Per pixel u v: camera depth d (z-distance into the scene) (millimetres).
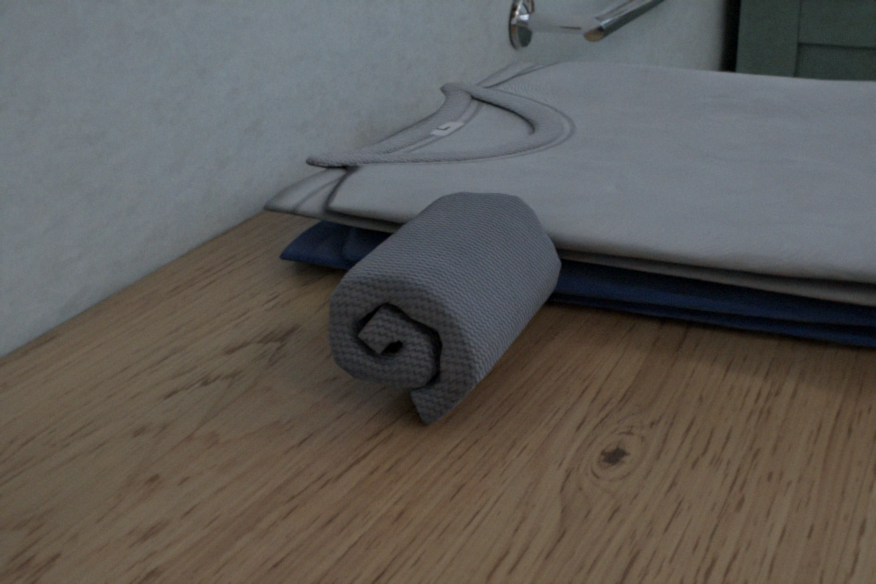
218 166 524
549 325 428
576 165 506
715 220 424
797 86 600
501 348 361
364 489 333
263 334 429
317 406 378
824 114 560
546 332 422
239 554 307
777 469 335
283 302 455
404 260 353
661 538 307
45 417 378
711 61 1333
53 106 427
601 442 352
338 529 316
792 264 384
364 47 623
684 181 480
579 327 425
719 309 406
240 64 526
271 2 539
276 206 473
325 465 345
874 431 352
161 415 376
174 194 499
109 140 457
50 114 427
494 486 332
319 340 423
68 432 368
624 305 427
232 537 314
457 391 351
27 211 425
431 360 350
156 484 339
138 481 341
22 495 336
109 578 300
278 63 553
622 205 445
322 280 473
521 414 369
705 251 398
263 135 552
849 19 1265
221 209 532
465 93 631
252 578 298
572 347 411
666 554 301
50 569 304
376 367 360
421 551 306
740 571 293
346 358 361
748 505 319
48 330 445
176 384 395
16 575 302
